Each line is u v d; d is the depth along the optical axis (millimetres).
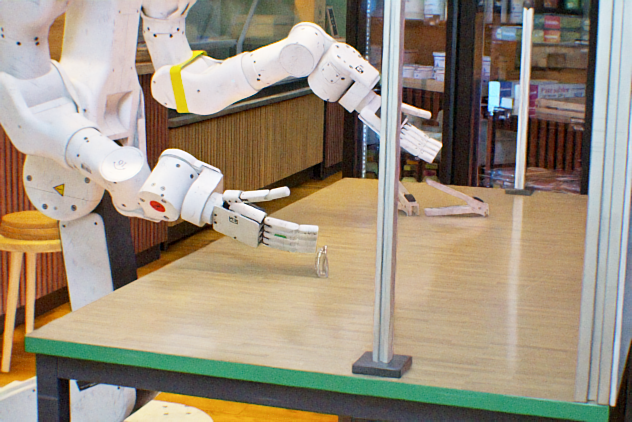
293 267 2020
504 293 1881
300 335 1629
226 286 1882
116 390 2293
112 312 1717
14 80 2126
